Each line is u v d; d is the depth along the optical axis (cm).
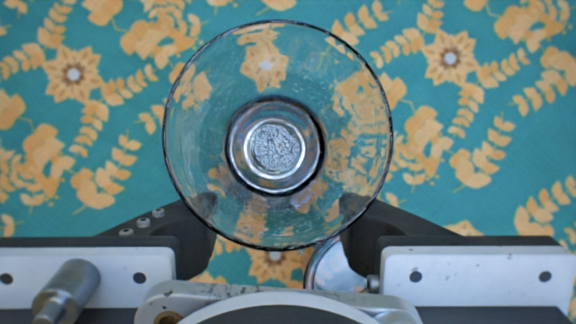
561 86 33.8
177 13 32.7
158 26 32.6
